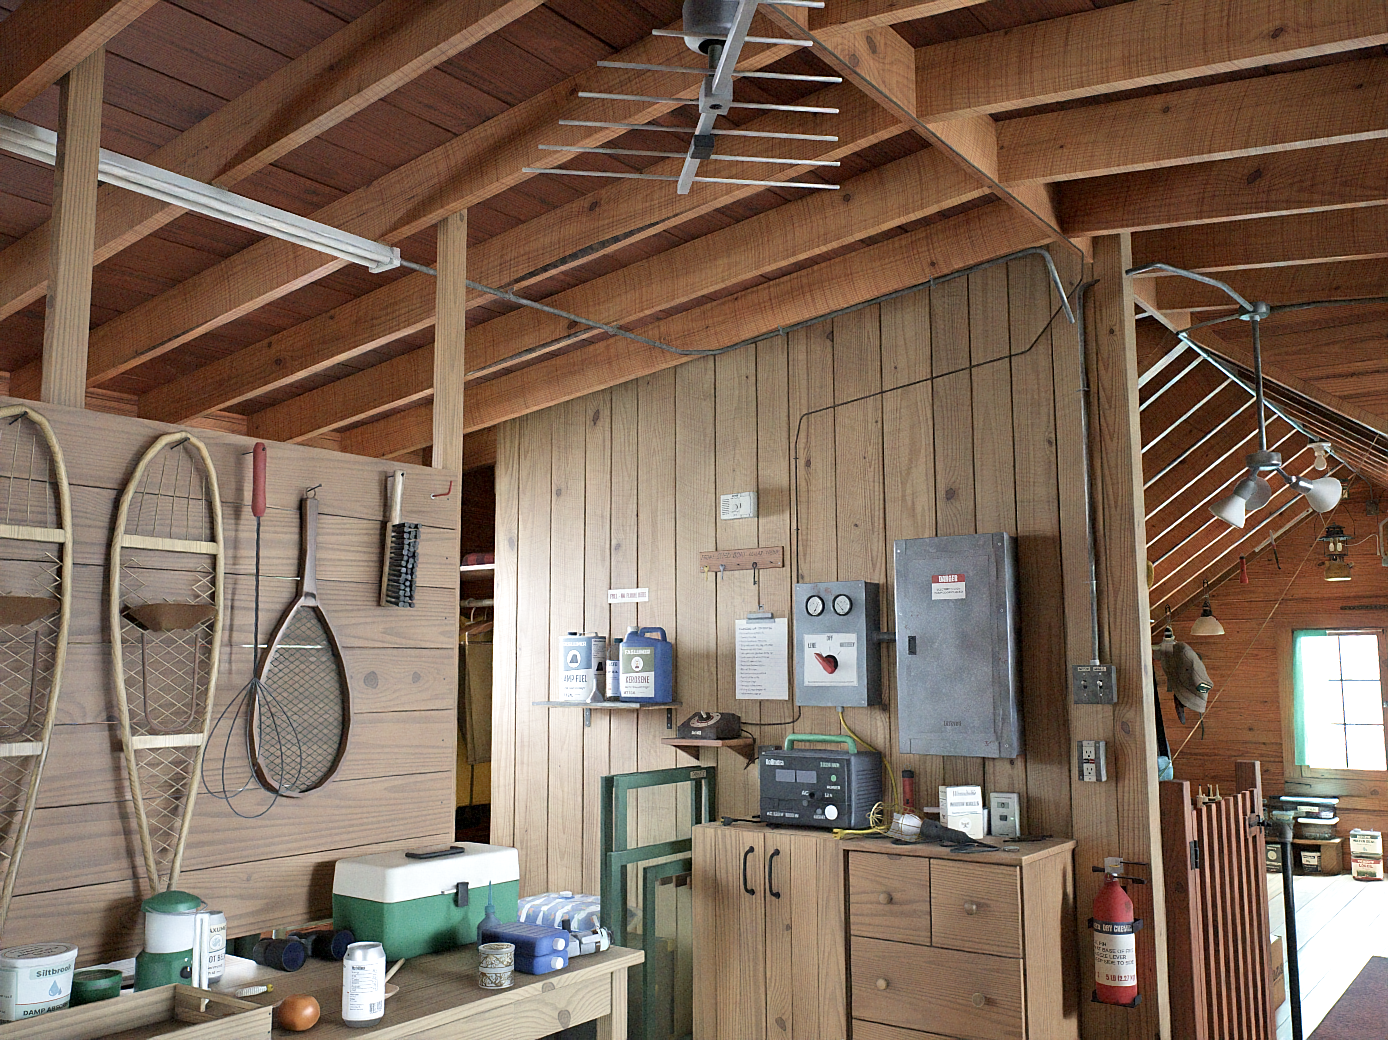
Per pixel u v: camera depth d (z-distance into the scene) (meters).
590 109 2.705
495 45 2.610
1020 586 3.744
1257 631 8.370
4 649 2.057
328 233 2.963
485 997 2.138
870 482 4.089
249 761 2.353
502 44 2.609
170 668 2.327
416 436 5.084
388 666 2.745
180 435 2.328
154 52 2.521
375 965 1.976
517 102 2.842
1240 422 6.036
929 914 3.372
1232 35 2.350
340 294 3.861
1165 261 3.776
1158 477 5.823
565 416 4.955
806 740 3.927
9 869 2.015
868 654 3.932
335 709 2.622
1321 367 4.309
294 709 2.540
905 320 4.071
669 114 2.959
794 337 4.329
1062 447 3.707
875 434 4.096
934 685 3.752
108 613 2.238
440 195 2.982
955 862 3.342
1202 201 3.269
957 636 3.723
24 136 2.404
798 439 4.277
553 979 2.271
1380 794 7.825
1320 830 8.024
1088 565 3.625
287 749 2.509
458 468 2.991
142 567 2.298
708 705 4.394
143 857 2.256
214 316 3.528
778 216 3.520
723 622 4.391
